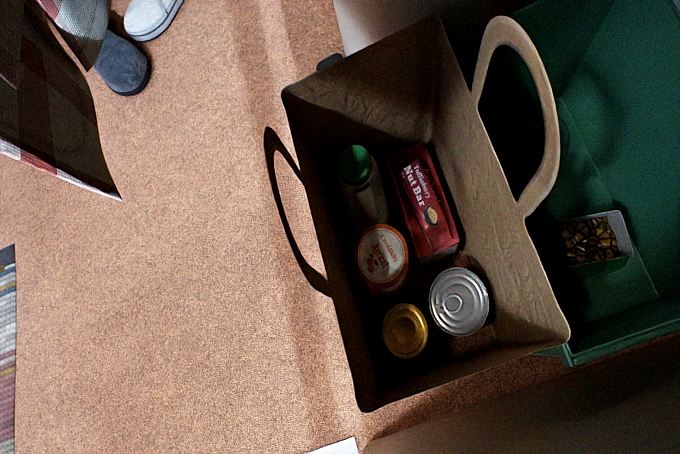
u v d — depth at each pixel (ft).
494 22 0.853
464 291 1.562
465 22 1.540
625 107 1.557
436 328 1.723
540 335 1.170
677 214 1.454
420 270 1.967
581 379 1.499
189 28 2.714
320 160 1.812
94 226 2.521
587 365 1.705
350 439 1.858
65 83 0.612
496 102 1.830
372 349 1.761
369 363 1.500
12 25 0.385
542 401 1.388
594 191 1.849
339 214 2.133
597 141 1.800
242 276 2.193
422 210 1.686
